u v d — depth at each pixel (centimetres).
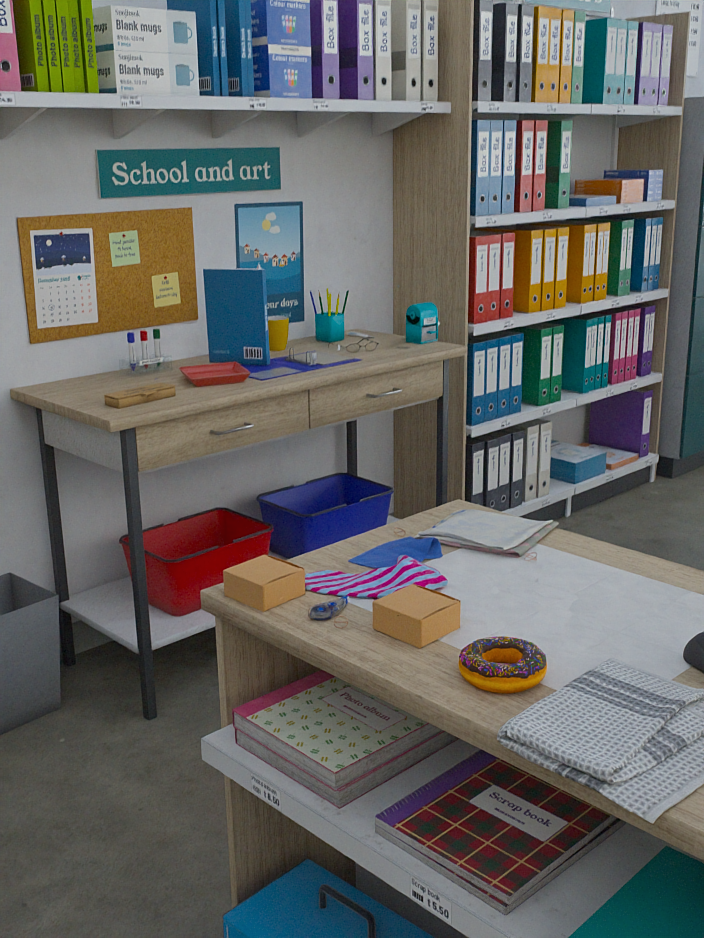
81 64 272.4
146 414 273.9
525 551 162.2
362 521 357.9
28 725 298.1
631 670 124.4
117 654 339.2
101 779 272.0
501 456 415.3
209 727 295.7
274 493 364.3
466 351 358.5
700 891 116.9
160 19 284.3
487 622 139.7
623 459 480.2
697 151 460.2
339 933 153.5
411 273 397.5
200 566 312.2
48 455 311.3
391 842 129.9
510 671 120.4
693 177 464.1
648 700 116.3
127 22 277.9
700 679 124.2
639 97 431.5
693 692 118.8
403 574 149.5
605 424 500.7
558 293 420.7
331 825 134.0
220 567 318.3
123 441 275.7
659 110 440.2
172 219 330.8
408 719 146.9
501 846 125.1
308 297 377.7
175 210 330.9
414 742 145.2
